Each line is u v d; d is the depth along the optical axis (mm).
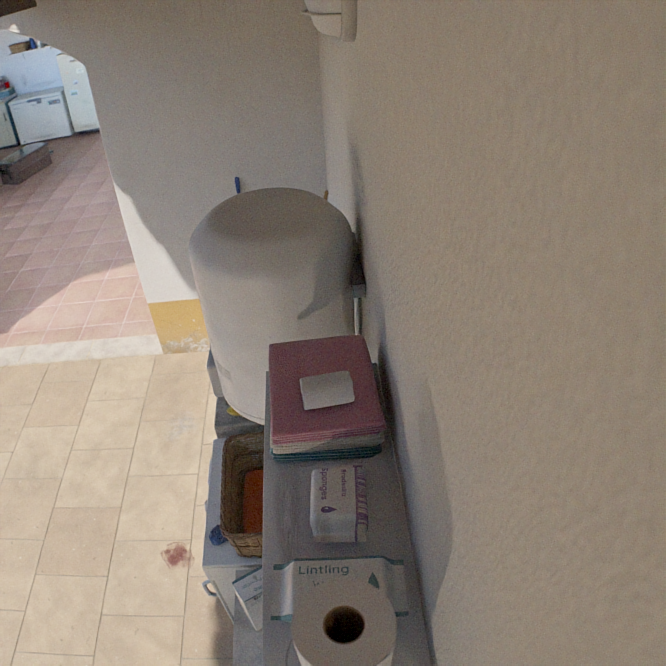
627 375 203
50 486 3094
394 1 586
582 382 245
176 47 2636
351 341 1080
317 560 782
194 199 3237
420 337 661
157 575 2642
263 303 1221
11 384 3828
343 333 1401
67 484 3106
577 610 249
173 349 3994
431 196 532
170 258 3493
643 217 181
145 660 2280
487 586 418
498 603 387
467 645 487
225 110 2895
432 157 508
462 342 466
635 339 195
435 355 582
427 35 461
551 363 281
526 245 302
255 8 2538
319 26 1002
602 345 223
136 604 2511
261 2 2520
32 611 2454
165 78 2742
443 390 555
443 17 401
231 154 3069
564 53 219
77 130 8516
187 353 4008
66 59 7702
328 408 947
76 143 8298
